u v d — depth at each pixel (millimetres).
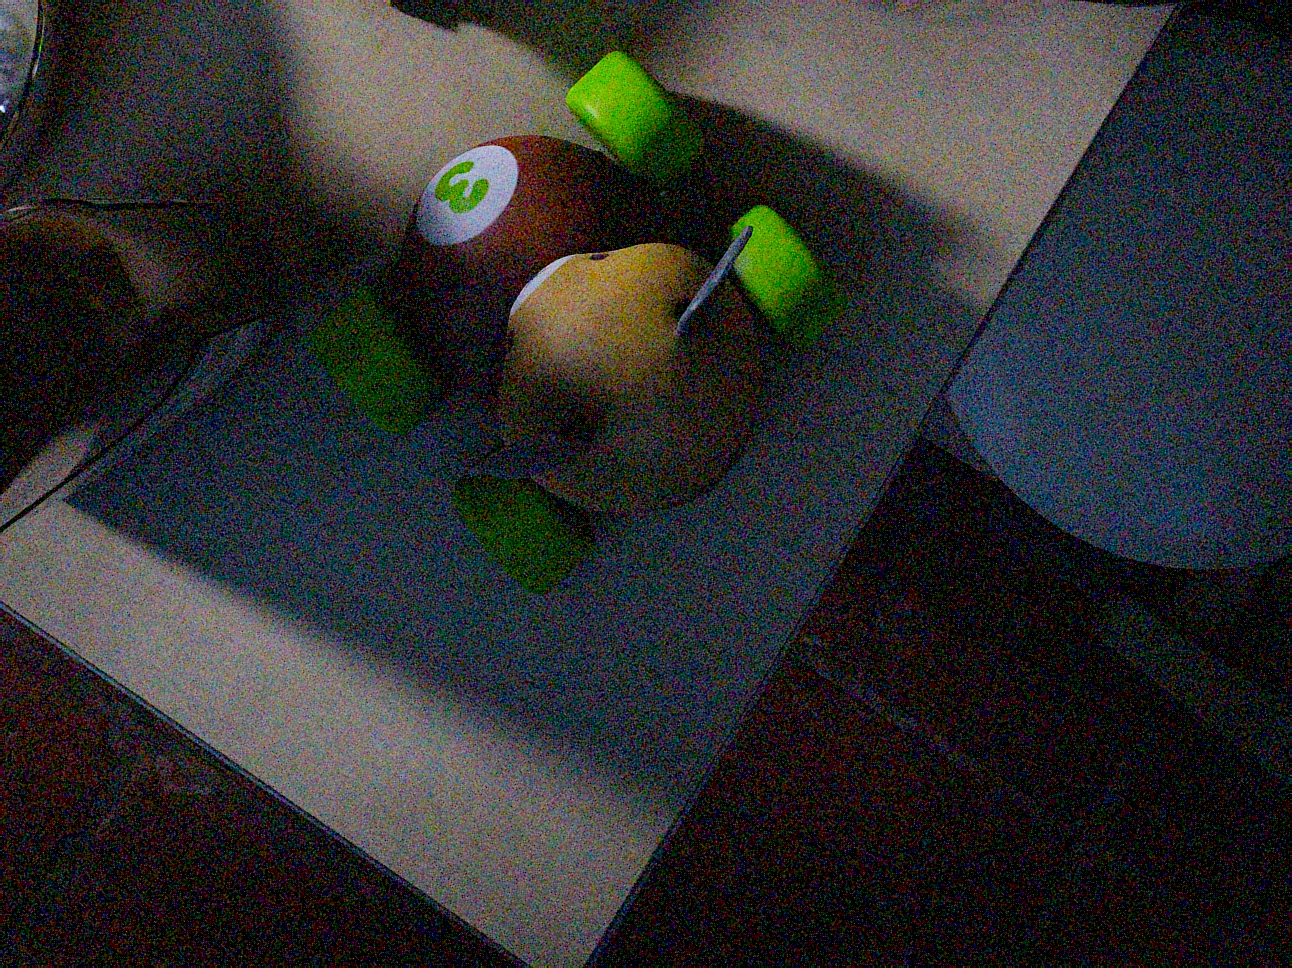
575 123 396
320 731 379
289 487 385
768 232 367
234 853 1211
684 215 394
